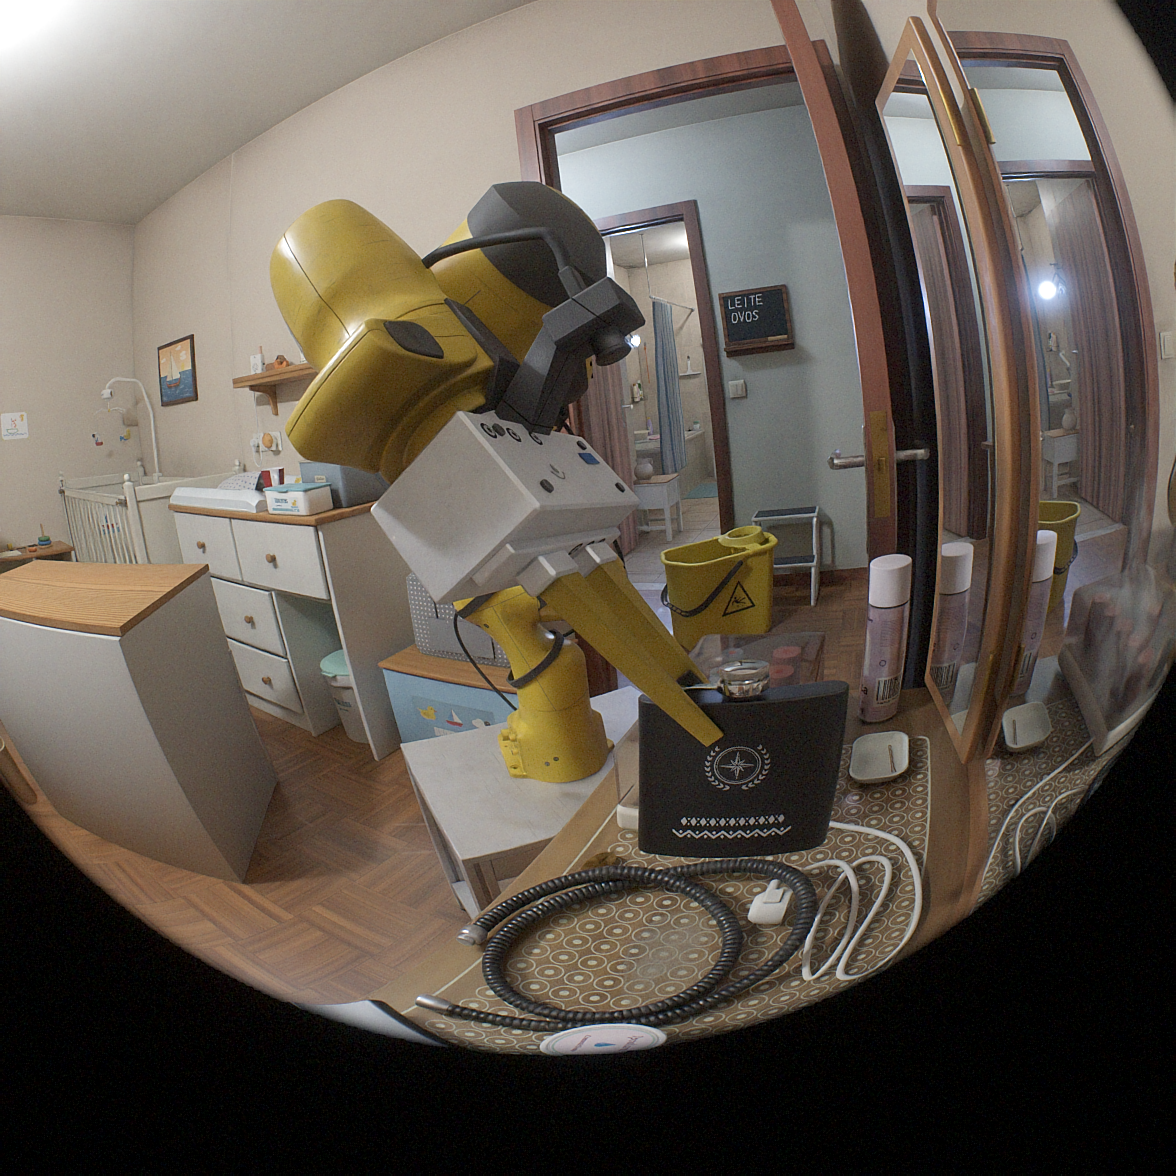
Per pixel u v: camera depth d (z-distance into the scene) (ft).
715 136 10.229
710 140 10.275
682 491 20.033
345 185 7.481
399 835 4.127
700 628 7.802
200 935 1.726
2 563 6.703
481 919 1.014
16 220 7.617
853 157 4.810
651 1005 0.581
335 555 5.711
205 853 2.839
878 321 2.324
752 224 10.045
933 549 3.534
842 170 2.351
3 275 7.425
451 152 6.722
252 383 7.594
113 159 7.415
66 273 8.953
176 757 3.049
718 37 5.297
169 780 2.872
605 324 0.911
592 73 5.922
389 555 6.406
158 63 5.433
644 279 24.228
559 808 2.418
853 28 3.117
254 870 3.146
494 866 2.056
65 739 2.677
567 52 6.036
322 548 5.615
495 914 1.041
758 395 10.134
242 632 6.378
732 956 0.735
